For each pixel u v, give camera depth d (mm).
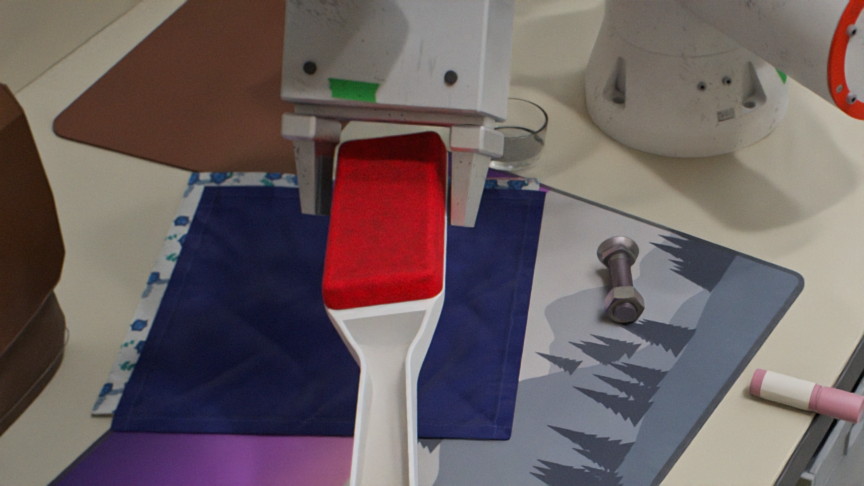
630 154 1135
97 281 1030
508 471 917
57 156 1121
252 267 1035
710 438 944
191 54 1207
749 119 1130
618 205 1095
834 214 1093
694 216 1088
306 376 963
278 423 937
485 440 934
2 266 879
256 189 1092
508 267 1037
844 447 1571
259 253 1046
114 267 1040
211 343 982
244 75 1190
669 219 1085
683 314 1013
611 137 1148
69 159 1119
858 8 931
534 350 988
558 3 1272
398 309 705
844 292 1037
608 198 1100
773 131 1158
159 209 1082
